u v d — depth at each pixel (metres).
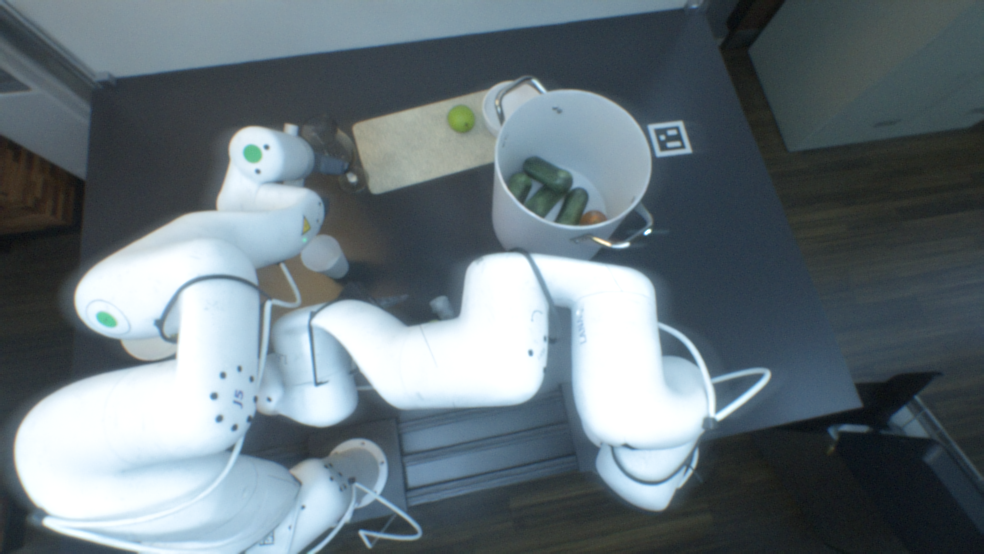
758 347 0.982
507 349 0.357
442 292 0.989
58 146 1.617
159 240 0.427
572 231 0.761
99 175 1.036
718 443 1.726
